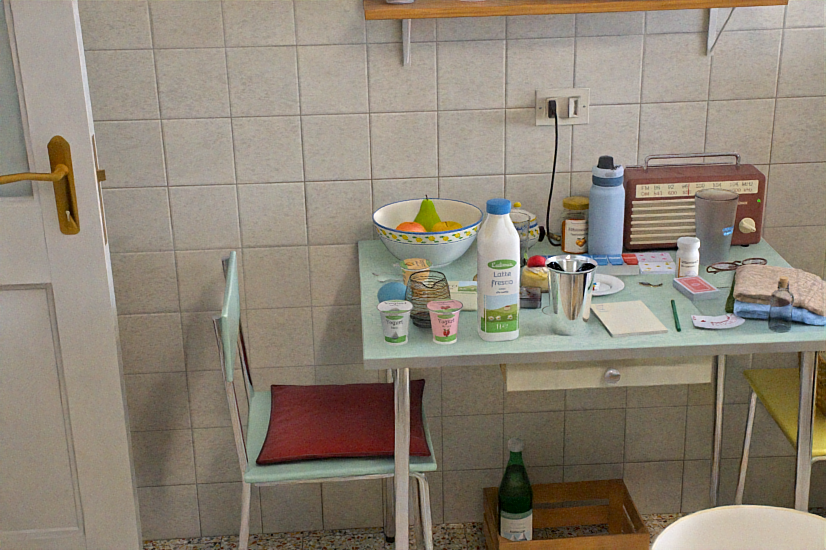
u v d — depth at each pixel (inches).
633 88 105.67
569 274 85.97
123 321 110.64
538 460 118.53
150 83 103.01
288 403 102.20
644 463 119.35
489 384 115.22
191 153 105.39
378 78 103.99
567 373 88.10
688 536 51.31
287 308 111.16
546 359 86.23
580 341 87.31
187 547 117.78
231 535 119.45
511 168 107.61
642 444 118.57
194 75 102.98
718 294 94.24
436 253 99.61
